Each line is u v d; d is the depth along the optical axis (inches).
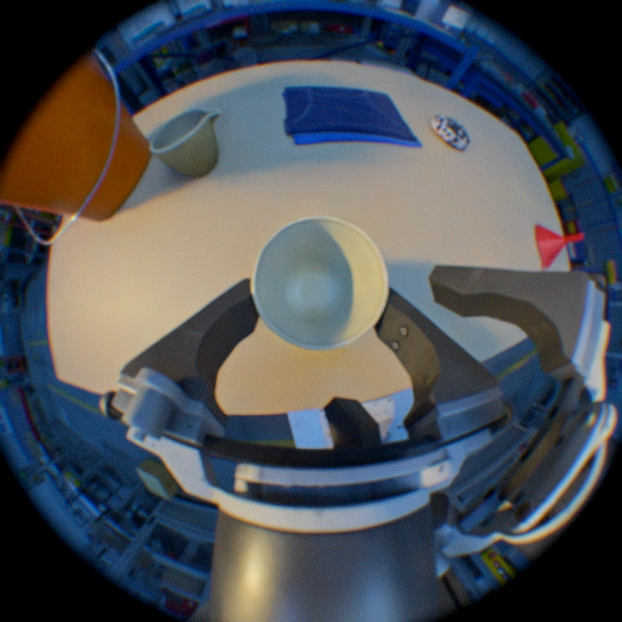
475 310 2.69
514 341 7.81
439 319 7.62
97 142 2.58
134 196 7.22
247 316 3.81
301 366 7.48
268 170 7.43
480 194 7.73
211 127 4.93
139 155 5.95
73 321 7.04
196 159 5.66
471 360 2.42
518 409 37.82
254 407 7.43
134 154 5.51
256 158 7.41
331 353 7.50
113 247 7.20
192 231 7.35
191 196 7.34
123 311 7.24
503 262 7.76
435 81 37.21
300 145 7.46
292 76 7.42
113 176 4.99
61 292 6.95
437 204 7.63
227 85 7.30
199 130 4.42
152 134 7.17
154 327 7.31
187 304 7.36
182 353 2.29
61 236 6.86
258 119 7.39
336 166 7.50
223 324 3.19
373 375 7.55
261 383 7.44
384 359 7.56
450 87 9.24
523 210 7.90
